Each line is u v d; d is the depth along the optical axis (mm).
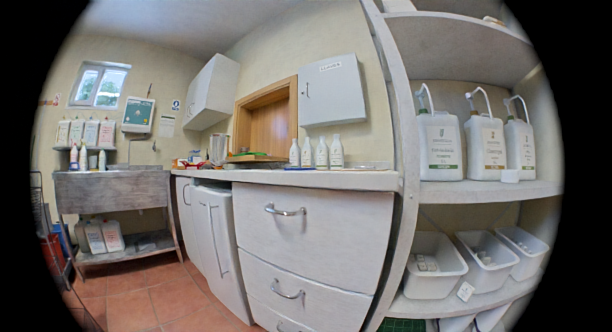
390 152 622
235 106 1255
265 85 1059
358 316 246
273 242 389
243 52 1271
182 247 1271
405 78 243
